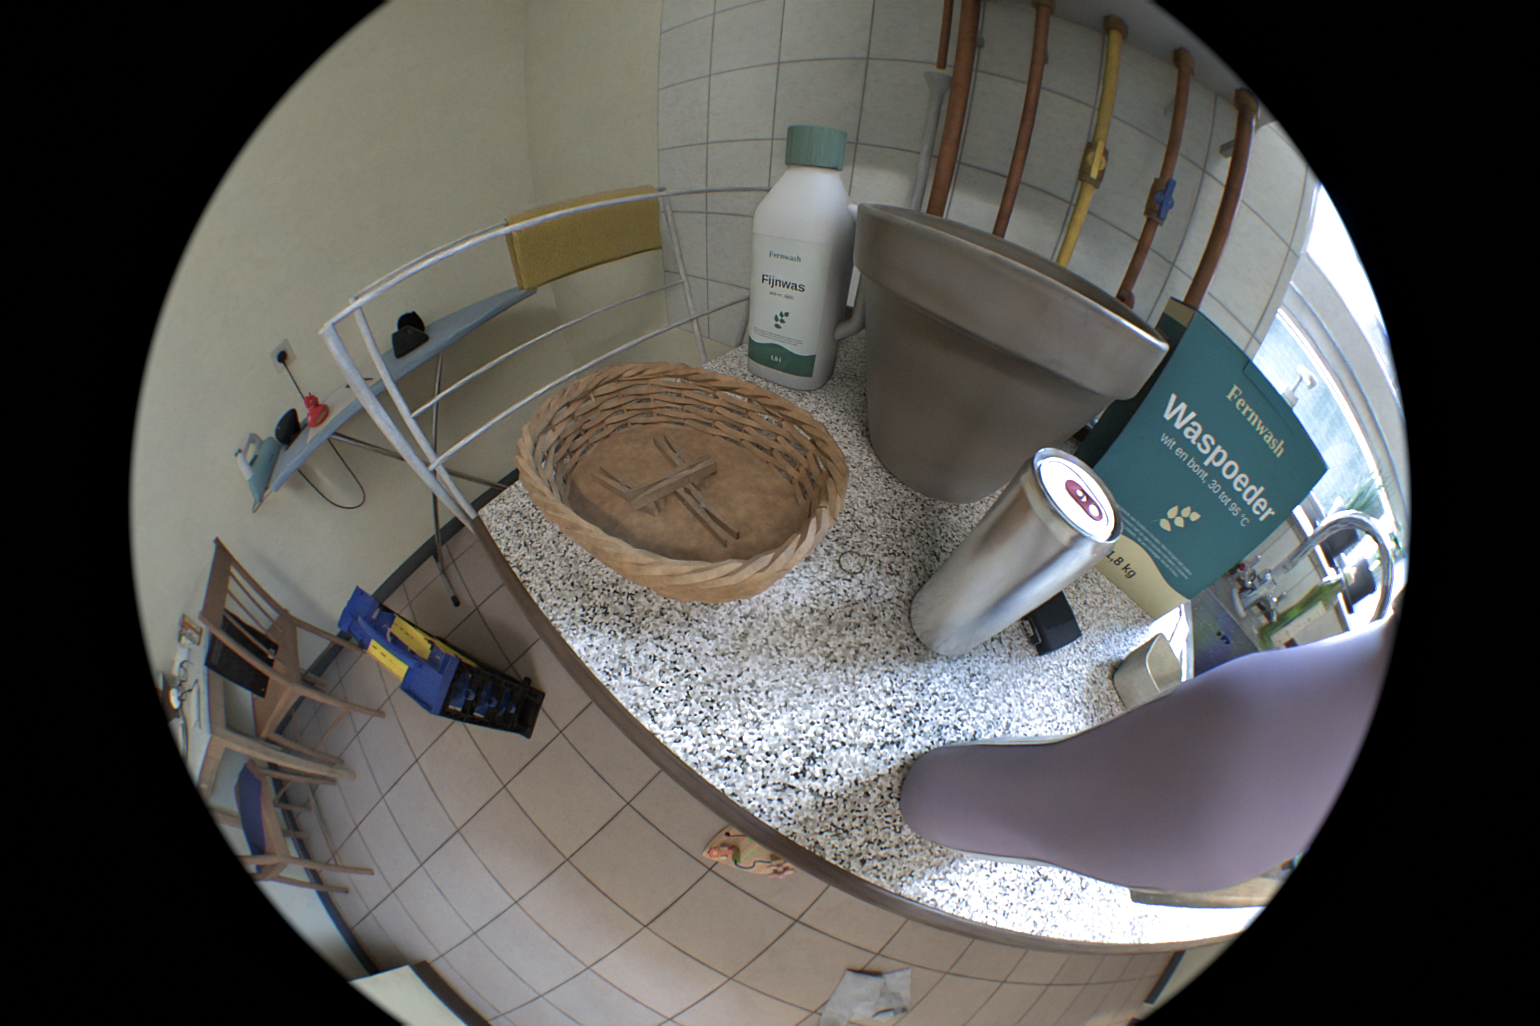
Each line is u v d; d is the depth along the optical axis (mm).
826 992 334
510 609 1057
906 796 146
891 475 317
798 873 636
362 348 564
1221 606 224
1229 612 214
